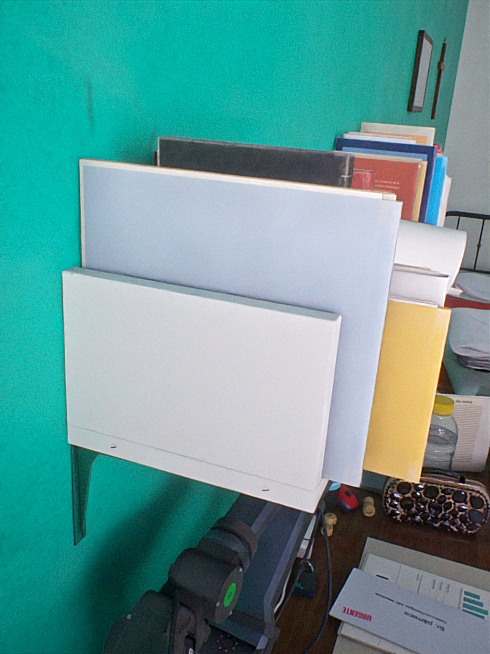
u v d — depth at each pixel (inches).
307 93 41.53
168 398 19.87
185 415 19.82
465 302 131.75
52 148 18.52
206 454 19.98
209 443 19.81
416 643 36.60
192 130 26.82
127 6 20.75
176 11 23.77
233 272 18.74
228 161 18.14
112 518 26.39
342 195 16.88
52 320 20.03
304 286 18.05
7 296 17.85
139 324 19.44
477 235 169.20
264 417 18.79
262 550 30.74
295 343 17.70
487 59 156.26
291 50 36.96
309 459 18.65
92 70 19.63
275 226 17.83
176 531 33.62
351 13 48.58
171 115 24.87
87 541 24.75
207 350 18.82
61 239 19.71
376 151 49.20
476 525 46.51
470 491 45.88
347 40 48.94
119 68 20.97
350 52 50.55
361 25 52.42
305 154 17.28
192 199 18.51
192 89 26.14
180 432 20.09
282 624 37.85
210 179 18.14
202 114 27.44
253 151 17.79
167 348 19.33
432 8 92.73
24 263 18.28
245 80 31.27
